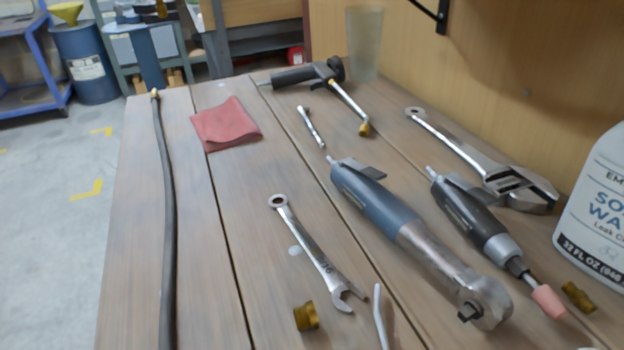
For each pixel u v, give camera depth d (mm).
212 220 452
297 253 399
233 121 643
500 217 427
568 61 411
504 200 440
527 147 497
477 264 373
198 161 565
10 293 1470
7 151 2472
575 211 344
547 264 367
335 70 745
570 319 317
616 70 364
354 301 347
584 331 307
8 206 1957
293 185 501
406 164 527
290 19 1325
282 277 375
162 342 306
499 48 499
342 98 726
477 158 505
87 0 3012
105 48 2952
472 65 557
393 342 311
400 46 730
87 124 2743
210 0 1195
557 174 462
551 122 452
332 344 313
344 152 563
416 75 704
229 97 706
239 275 380
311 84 726
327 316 335
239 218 452
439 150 552
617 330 305
